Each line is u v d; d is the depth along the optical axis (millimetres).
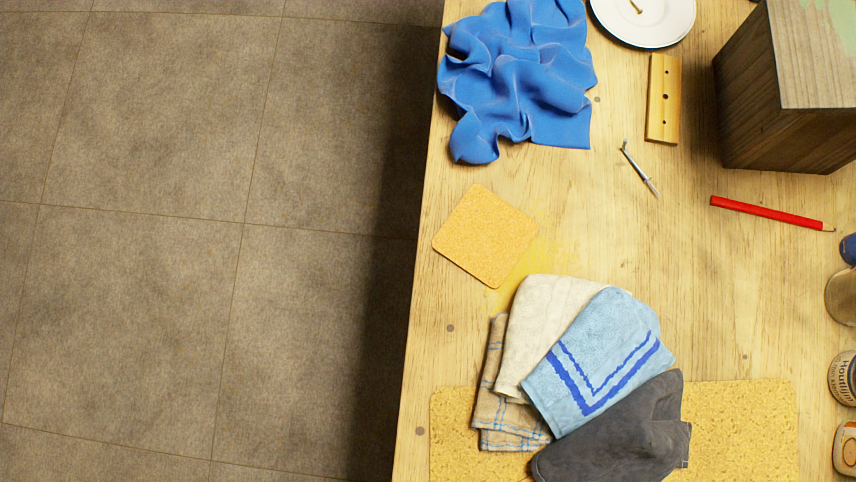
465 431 722
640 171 773
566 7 810
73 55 1805
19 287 1672
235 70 1785
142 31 1815
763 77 668
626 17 815
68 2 1841
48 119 1766
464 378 736
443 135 791
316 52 1793
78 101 1775
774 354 737
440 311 751
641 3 819
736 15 823
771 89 651
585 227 768
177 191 1719
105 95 1777
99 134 1754
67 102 1775
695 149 786
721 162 783
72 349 1639
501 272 753
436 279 758
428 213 772
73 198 1719
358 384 1620
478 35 804
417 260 762
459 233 762
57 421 1603
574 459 667
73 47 1810
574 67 775
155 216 1706
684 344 741
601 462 666
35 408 1609
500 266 754
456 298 753
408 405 731
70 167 1737
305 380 1623
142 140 1749
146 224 1702
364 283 1668
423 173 1722
